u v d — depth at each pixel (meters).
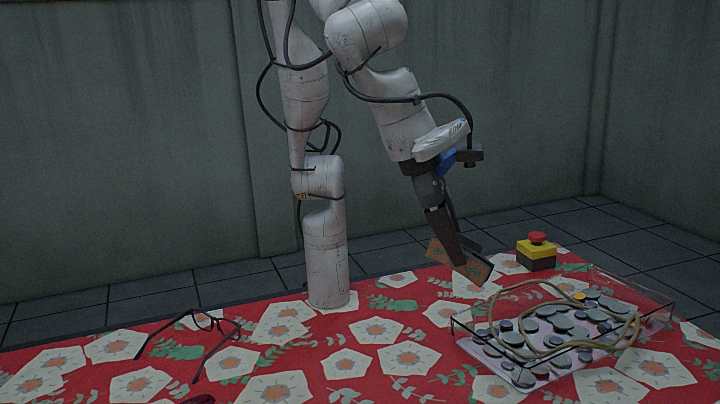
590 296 1.247
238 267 3.423
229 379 1.046
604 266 3.232
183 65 3.079
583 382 0.996
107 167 3.097
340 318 1.224
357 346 1.124
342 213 1.204
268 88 3.231
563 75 3.944
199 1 3.015
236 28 3.079
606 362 1.045
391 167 3.692
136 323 1.248
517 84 3.838
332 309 1.257
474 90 3.738
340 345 1.130
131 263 3.293
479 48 3.662
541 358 1.020
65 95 2.928
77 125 2.987
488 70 3.731
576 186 4.274
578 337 1.098
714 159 3.386
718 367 1.020
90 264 3.216
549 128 4.034
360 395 0.988
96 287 3.264
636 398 0.953
